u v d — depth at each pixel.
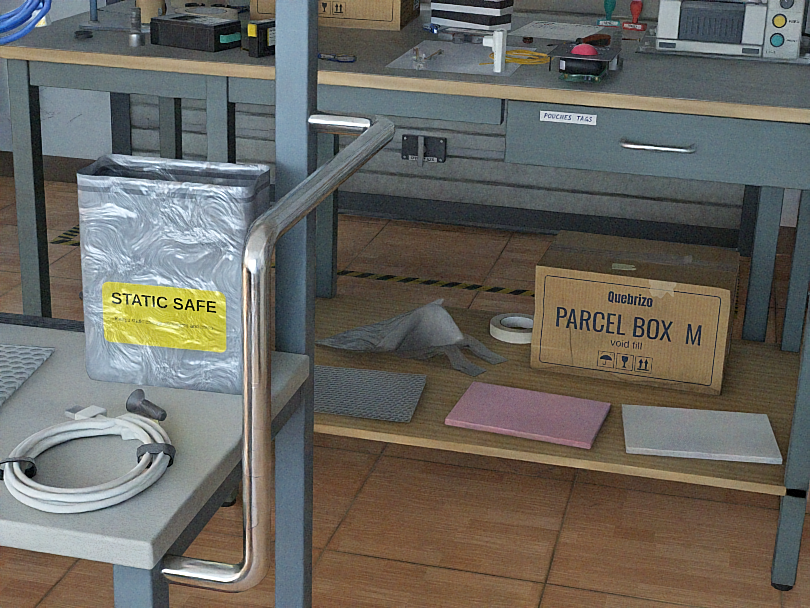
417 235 4.309
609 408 2.613
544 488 2.742
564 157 2.242
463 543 2.527
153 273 1.078
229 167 1.108
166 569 0.909
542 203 4.329
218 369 1.095
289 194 0.885
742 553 2.528
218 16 2.621
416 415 2.566
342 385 2.686
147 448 0.978
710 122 2.169
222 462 0.995
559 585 2.403
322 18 2.692
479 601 2.346
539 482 2.765
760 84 2.276
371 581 2.394
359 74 2.254
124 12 2.777
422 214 4.436
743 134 2.163
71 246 4.088
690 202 4.229
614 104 2.173
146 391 1.102
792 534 2.370
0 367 1.137
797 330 2.919
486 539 2.544
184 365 1.099
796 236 2.856
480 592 2.373
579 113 2.213
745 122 2.156
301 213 0.877
